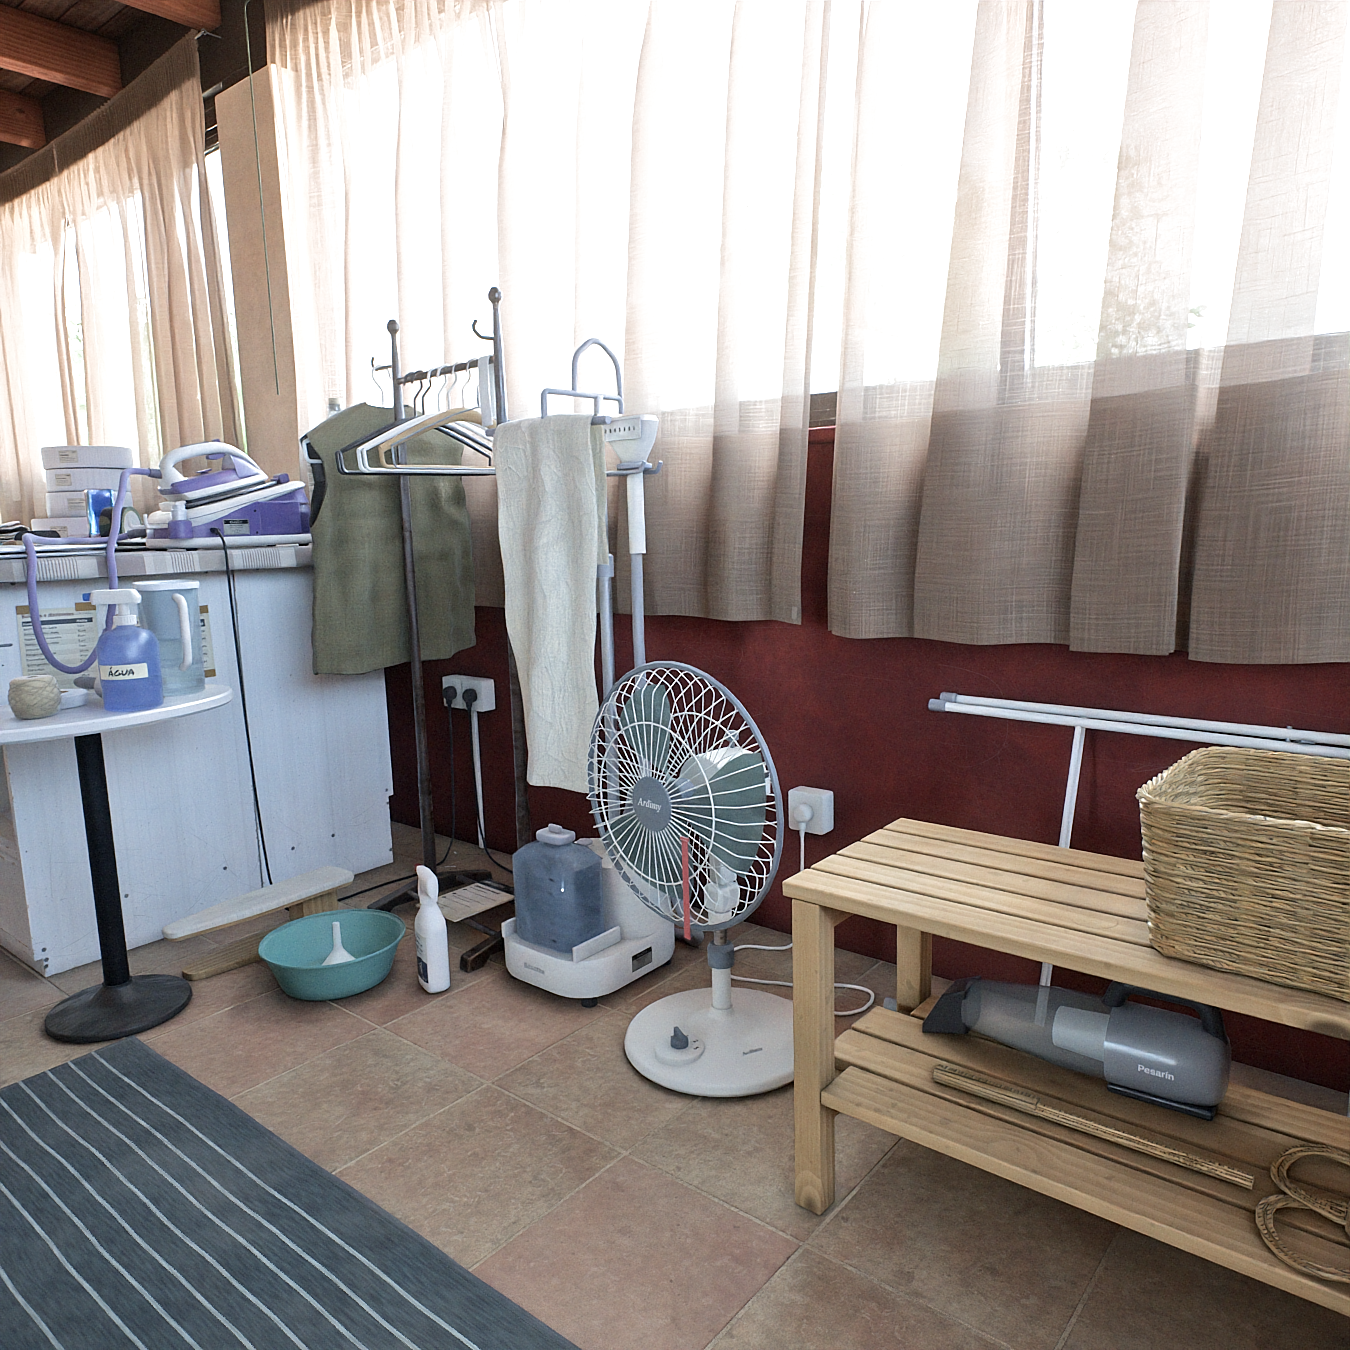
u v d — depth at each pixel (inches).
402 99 97.75
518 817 83.51
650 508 84.57
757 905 59.33
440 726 114.05
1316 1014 35.91
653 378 82.51
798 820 81.01
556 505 72.08
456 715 111.89
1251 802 47.20
